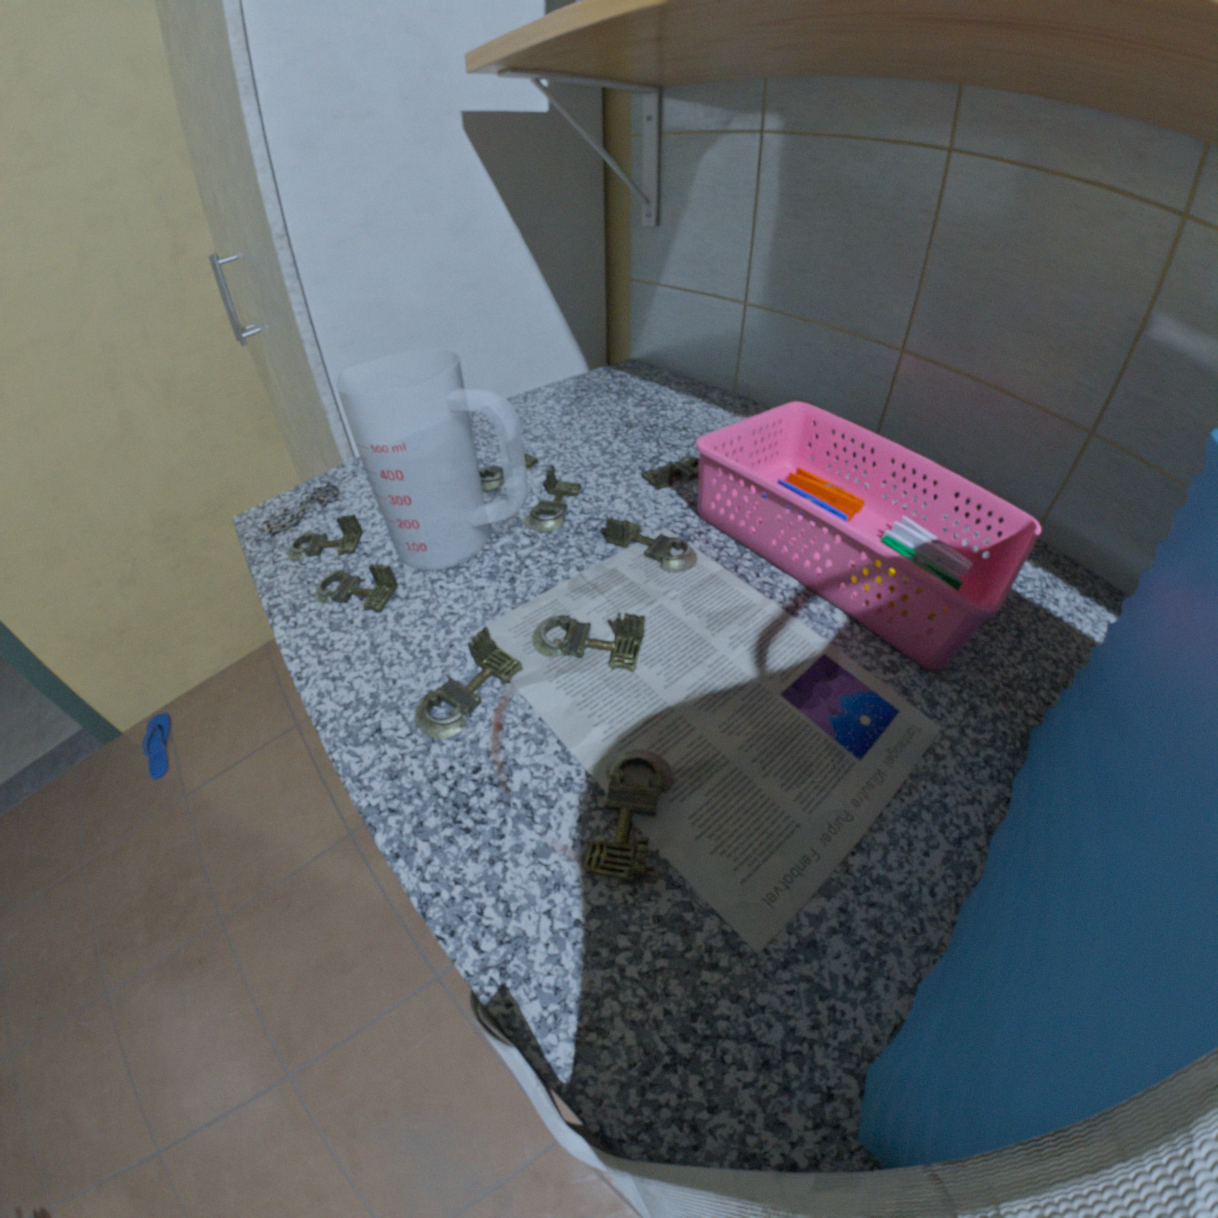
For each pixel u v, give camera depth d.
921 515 0.379
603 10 0.212
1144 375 0.256
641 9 0.198
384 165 0.380
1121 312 0.247
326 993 0.784
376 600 0.343
